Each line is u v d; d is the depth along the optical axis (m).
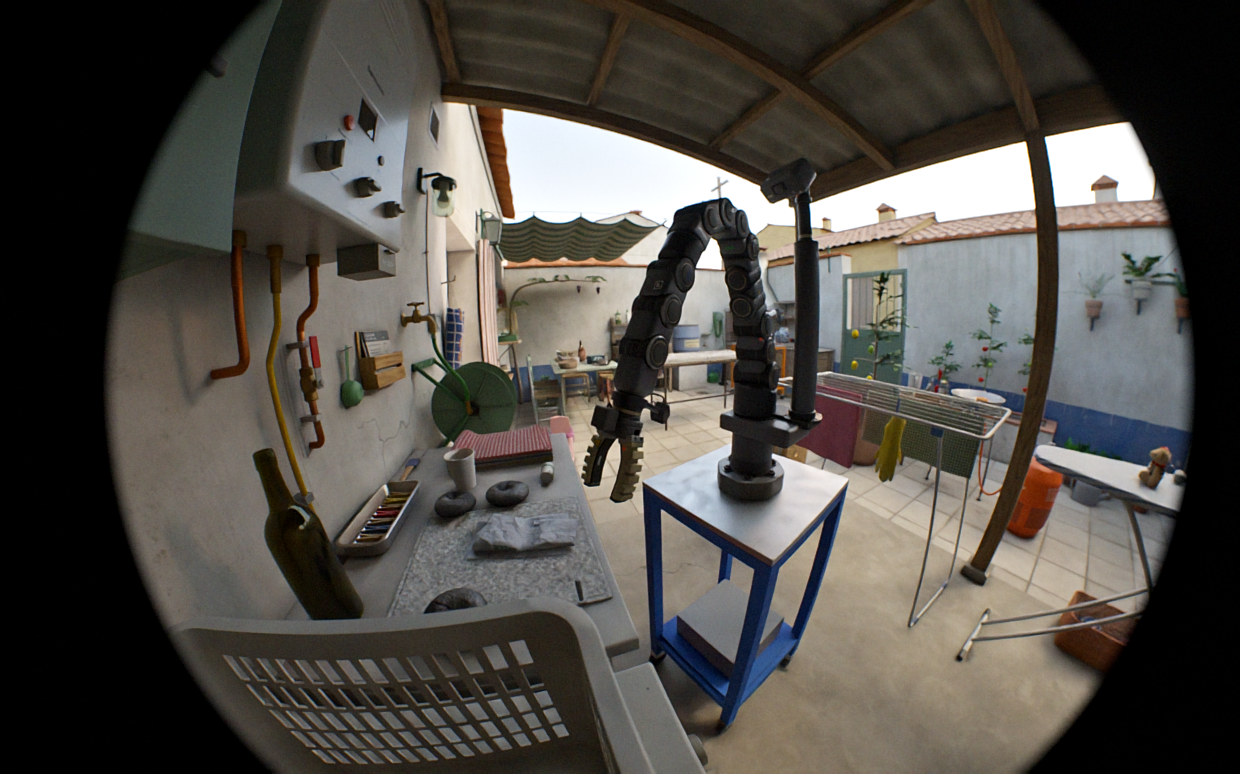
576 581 0.359
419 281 1.044
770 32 0.750
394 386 0.802
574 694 0.176
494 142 2.245
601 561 0.463
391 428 0.752
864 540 1.429
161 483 0.107
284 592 0.245
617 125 1.347
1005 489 0.868
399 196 0.440
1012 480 0.841
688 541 1.630
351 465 0.523
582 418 3.995
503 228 2.655
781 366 4.649
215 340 0.202
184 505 0.131
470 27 0.742
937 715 0.472
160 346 0.120
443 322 1.372
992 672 0.508
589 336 5.130
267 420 0.296
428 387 1.109
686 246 0.377
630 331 0.372
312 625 0.109
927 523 1.428
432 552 0.441
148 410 0.103
